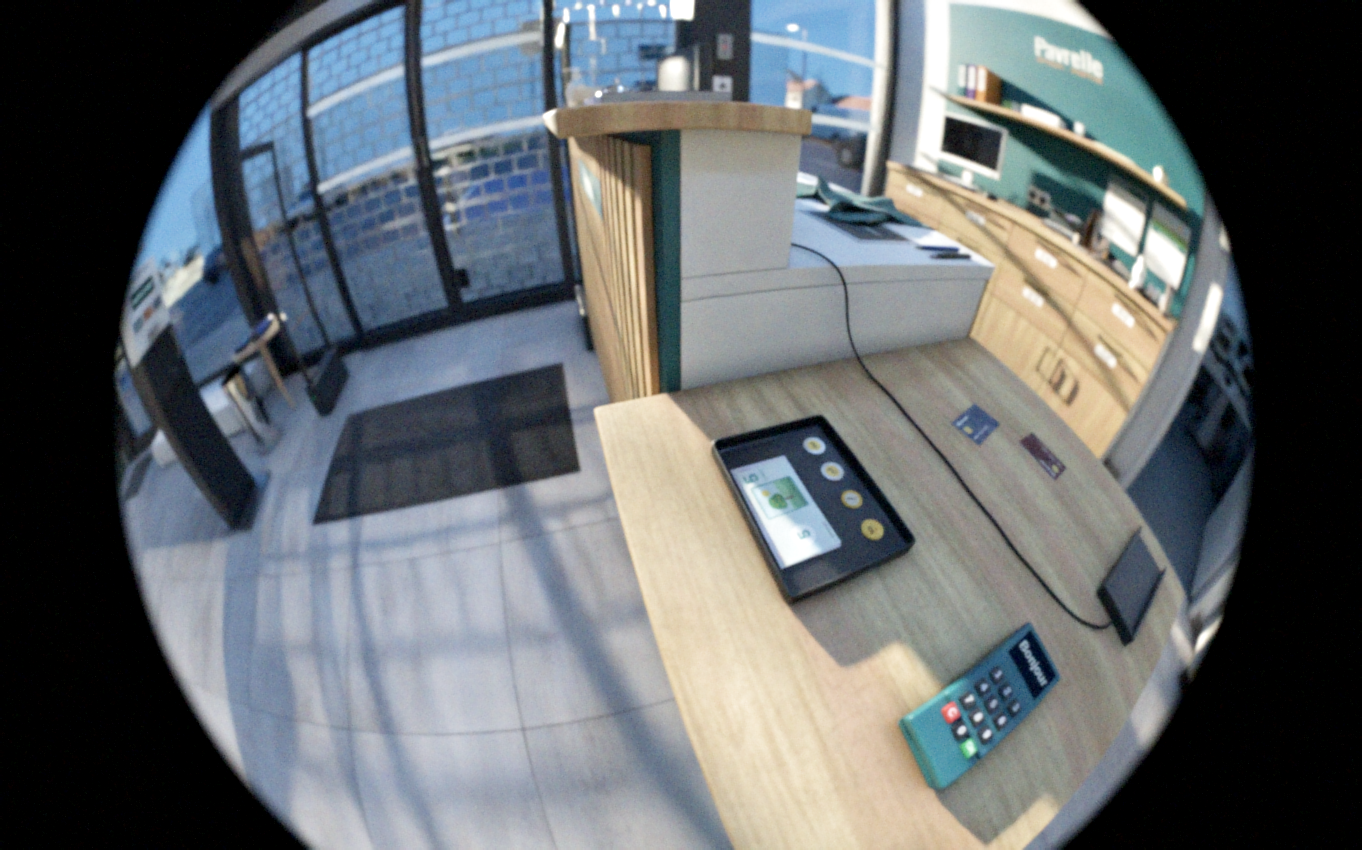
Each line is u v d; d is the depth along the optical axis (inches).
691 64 26.44
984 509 15.71
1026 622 11.43
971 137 58.43
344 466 55.13
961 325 26.52
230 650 25.28
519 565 45.49
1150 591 9.77
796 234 23.61
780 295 20.20
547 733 31.15
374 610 38.34
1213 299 18.66
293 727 22.33
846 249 22.04
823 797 8.20
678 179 14.94
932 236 26.83
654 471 18.02
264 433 54.75
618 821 24.69
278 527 44.38
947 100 63.84
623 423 20.26
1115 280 33.95
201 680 16.99
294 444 58.75
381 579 41.72
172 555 30.44
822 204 30.80
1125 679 7.35
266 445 55.69
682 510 16.50
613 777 28.27
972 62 50.71
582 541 48.42
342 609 37.34
